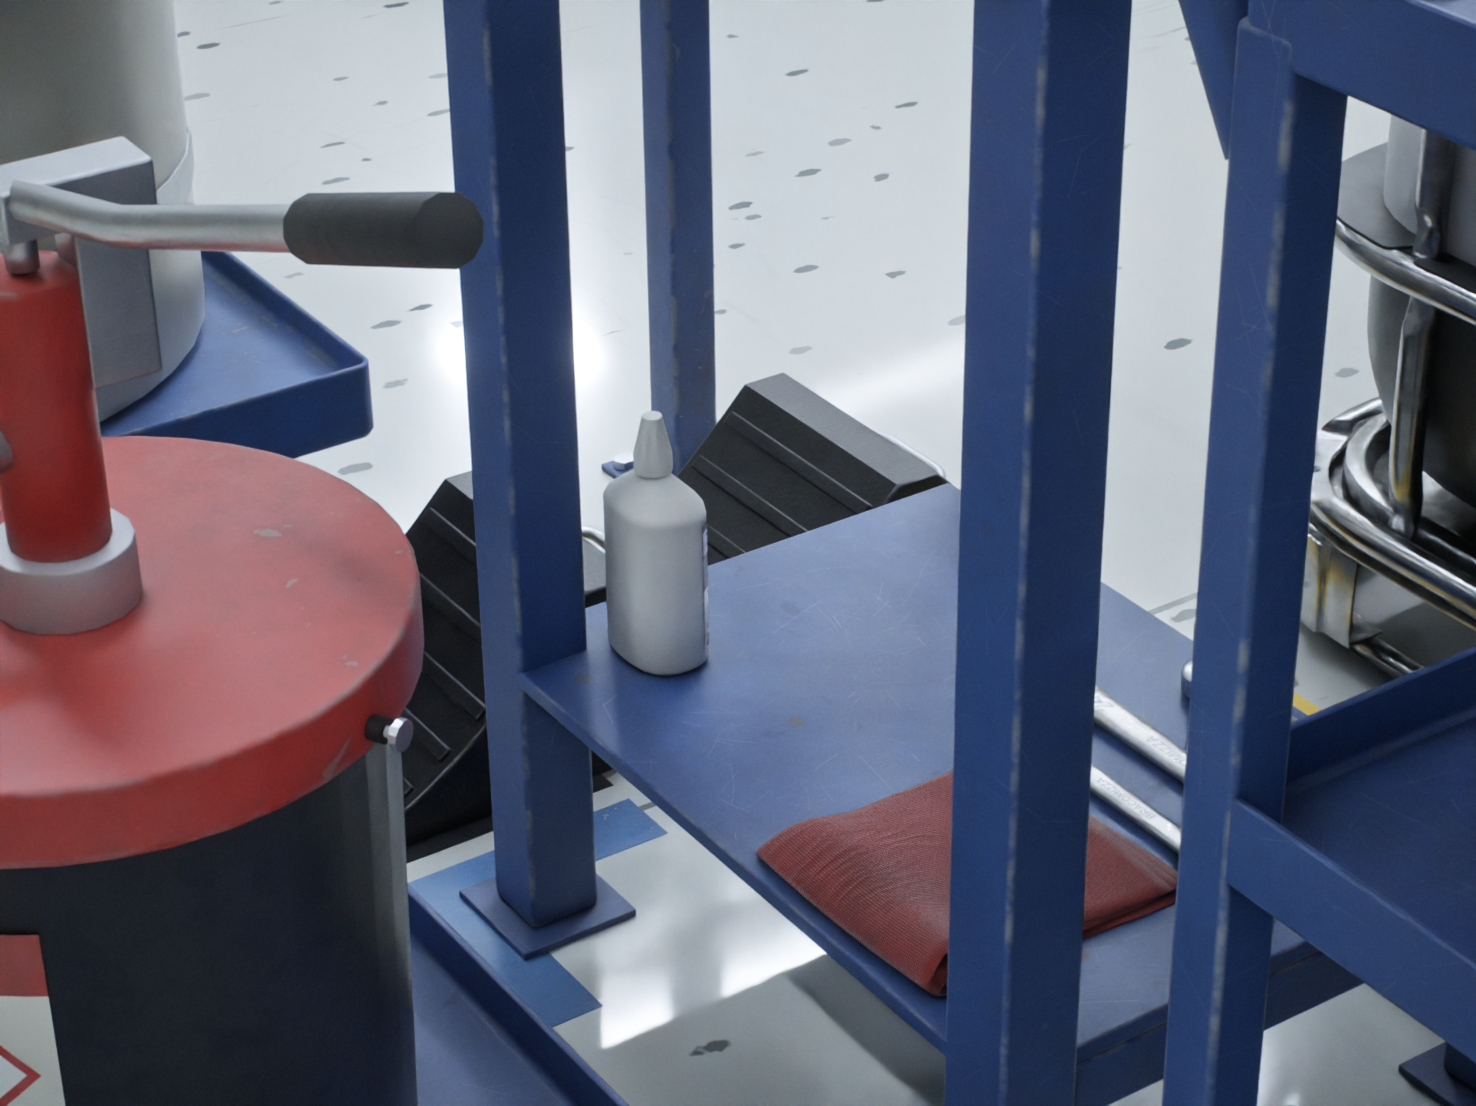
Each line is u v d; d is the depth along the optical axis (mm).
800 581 2035
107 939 1396
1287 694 1206
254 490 1564
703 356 2512
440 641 2193
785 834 1767
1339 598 2290
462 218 1023
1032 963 1566
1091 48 1334
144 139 2194
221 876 1404
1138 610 1999
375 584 1483
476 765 2134
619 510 1898
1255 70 1081
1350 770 1284
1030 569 1446
